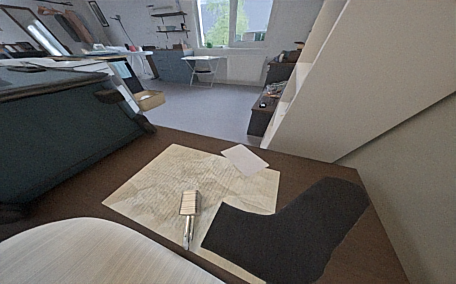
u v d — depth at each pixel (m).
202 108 2.065
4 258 0.101
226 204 0.216
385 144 0.291
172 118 1.802
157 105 2.138
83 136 0.252
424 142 0.225
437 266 0.164
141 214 0.210
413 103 0.231
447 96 0.219
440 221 0.175
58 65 0.908
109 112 0.278
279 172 0.274
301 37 2.152
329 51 0.215
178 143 0.360
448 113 0.210
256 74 2.803
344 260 0.163
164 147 0.347
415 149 0.234
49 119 0.205
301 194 0.229
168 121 1.734
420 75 0.201
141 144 0.358
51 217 0.209
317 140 0.374
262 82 2.971
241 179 0.261
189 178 0.265
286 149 0.455
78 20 2.660
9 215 0.182
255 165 0.290
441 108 0.221
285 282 0.144
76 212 0.215
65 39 2.851
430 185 0.198
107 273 0.128
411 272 0.183
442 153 0.199
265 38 2.343
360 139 0.324
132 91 2.094
